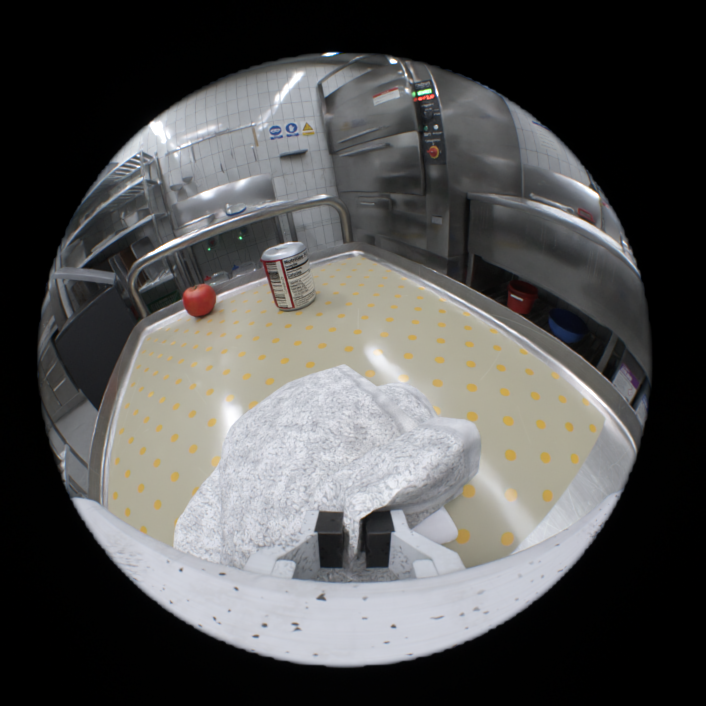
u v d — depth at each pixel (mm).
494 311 288
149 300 2019
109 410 244
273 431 143
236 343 324
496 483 145
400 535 67
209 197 1768
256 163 1773
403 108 936
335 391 165
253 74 981
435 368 241
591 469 123
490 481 147
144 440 210
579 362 190
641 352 461
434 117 847
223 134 1442
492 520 126
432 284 382
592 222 819
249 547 92
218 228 406
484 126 881
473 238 1280
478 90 640
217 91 998
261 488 114
